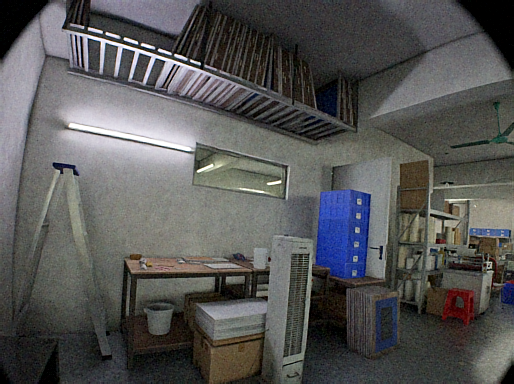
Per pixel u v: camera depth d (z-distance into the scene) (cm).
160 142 257.6
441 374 196.2
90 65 226.3
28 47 153.8
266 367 182.1
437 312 367.3
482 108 331.1
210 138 292.9
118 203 244.1
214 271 217.3
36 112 204.5
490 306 417.7
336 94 314.3
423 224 558.8
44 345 101.7
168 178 269.0
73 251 223.7
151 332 213.2
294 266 177.9
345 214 295.7
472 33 197.9
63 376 156.3
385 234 314.2
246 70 234.5
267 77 249.6
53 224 214.9
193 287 284.3
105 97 235.1
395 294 255.6
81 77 222.8
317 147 380.9
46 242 211.9
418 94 252.0
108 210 239.5
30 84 183.7
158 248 264.4
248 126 318.9
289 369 171.6
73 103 220.6
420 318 352.5
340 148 407.6
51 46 192.6
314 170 378.1
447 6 176.4
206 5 217.7
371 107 302.4
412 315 366.4
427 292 396.0
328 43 257.2
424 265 378.9
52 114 211.7
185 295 252.8
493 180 530.3
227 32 223.6
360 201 304.1
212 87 251.7
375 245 324.6
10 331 185.3
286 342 170.7
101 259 236.4
